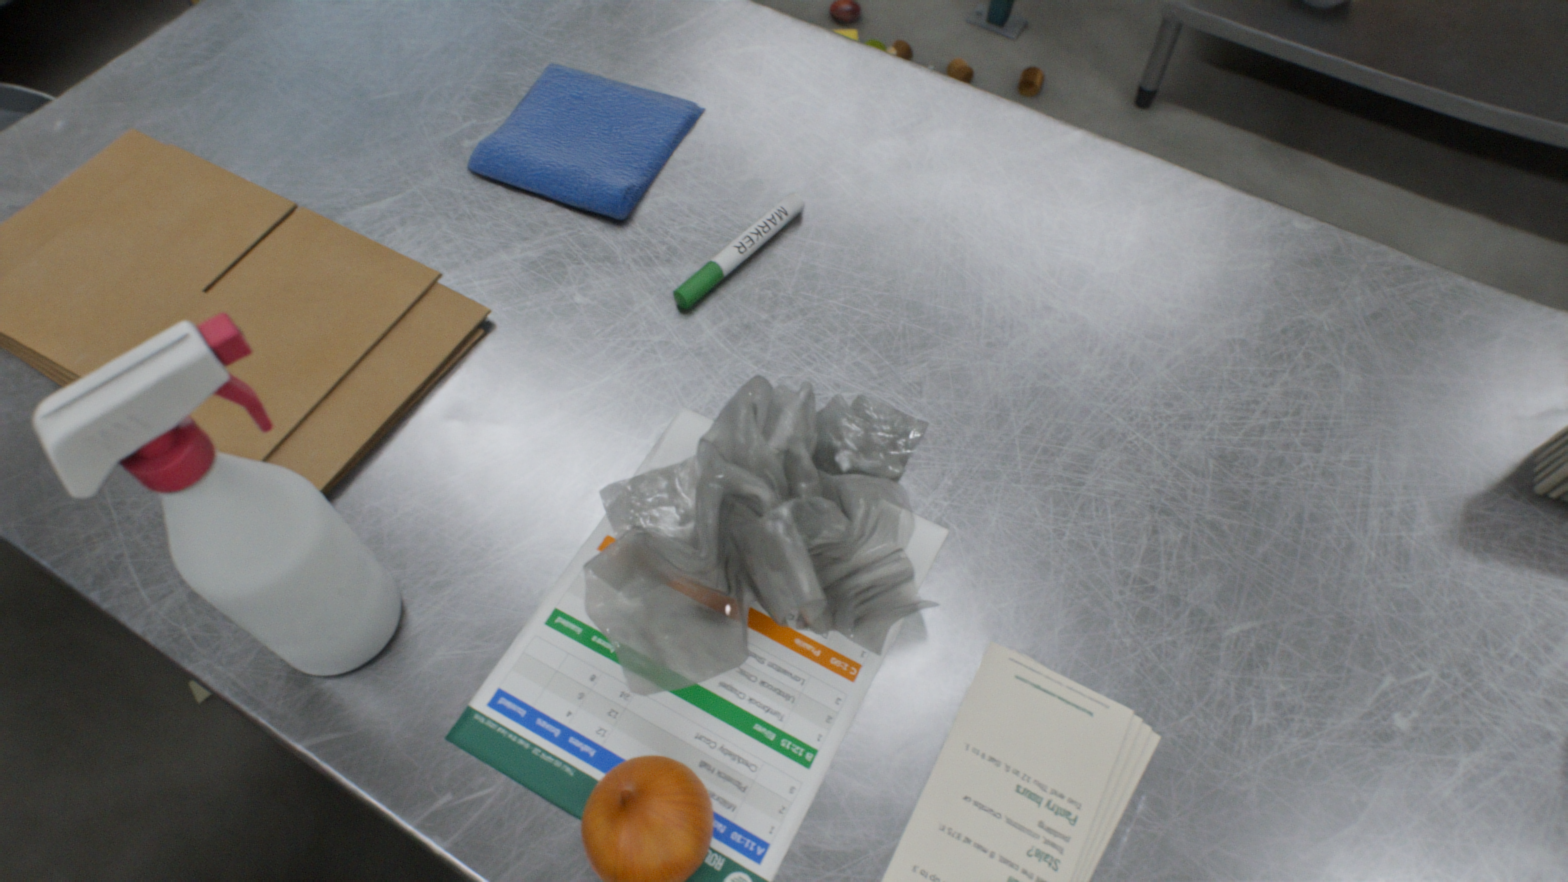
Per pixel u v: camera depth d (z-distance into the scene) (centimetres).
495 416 72.6
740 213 82.2
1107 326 76.0
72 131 87.7
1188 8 188.6
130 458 45.2
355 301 75.9
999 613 64.6
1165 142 205.9
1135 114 210.1
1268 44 185.6
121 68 91.8
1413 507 68.0
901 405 72.7
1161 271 78.6
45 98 130.3
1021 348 75.1
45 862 139.0
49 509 69.2
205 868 138.2
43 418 41.8
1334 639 63.5
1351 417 71.7
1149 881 56.5
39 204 81.8
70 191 82.5
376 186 84.1
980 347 75.2
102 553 67.5
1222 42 221.2
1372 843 57.4
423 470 70.4
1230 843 57.5
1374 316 76.1
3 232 80.3
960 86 89.4
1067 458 70.3
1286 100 211.8
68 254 78.6
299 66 91.7
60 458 41.9
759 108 88.4
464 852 57.7
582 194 81.6
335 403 71.8
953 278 78.5
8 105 133.8
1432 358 74.2
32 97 131.2
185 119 88.4
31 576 160.4
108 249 78.8
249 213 80.5
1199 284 77.9
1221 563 66.2
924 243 80.4
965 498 68.8
